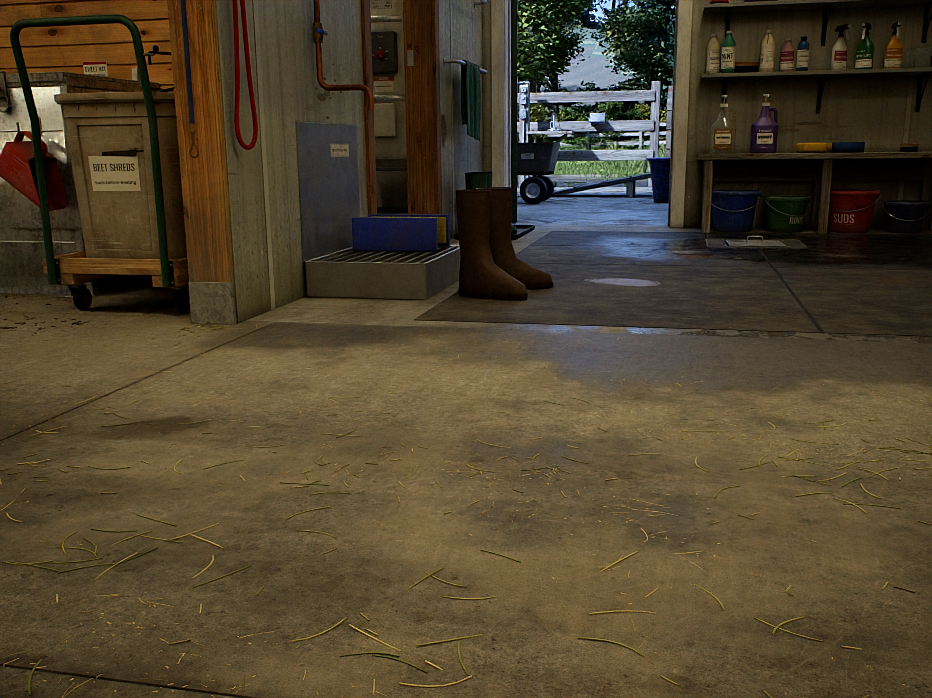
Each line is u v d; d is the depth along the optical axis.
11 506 1.376
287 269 3.162
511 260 3.411
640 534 1.252
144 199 2.925
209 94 2.659
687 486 1.428
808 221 5.830
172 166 2.926
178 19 2.630
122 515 1.337
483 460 1.557
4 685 0.913
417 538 1.247
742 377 2.097
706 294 3.268
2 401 1.961
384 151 5.723
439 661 0.947
